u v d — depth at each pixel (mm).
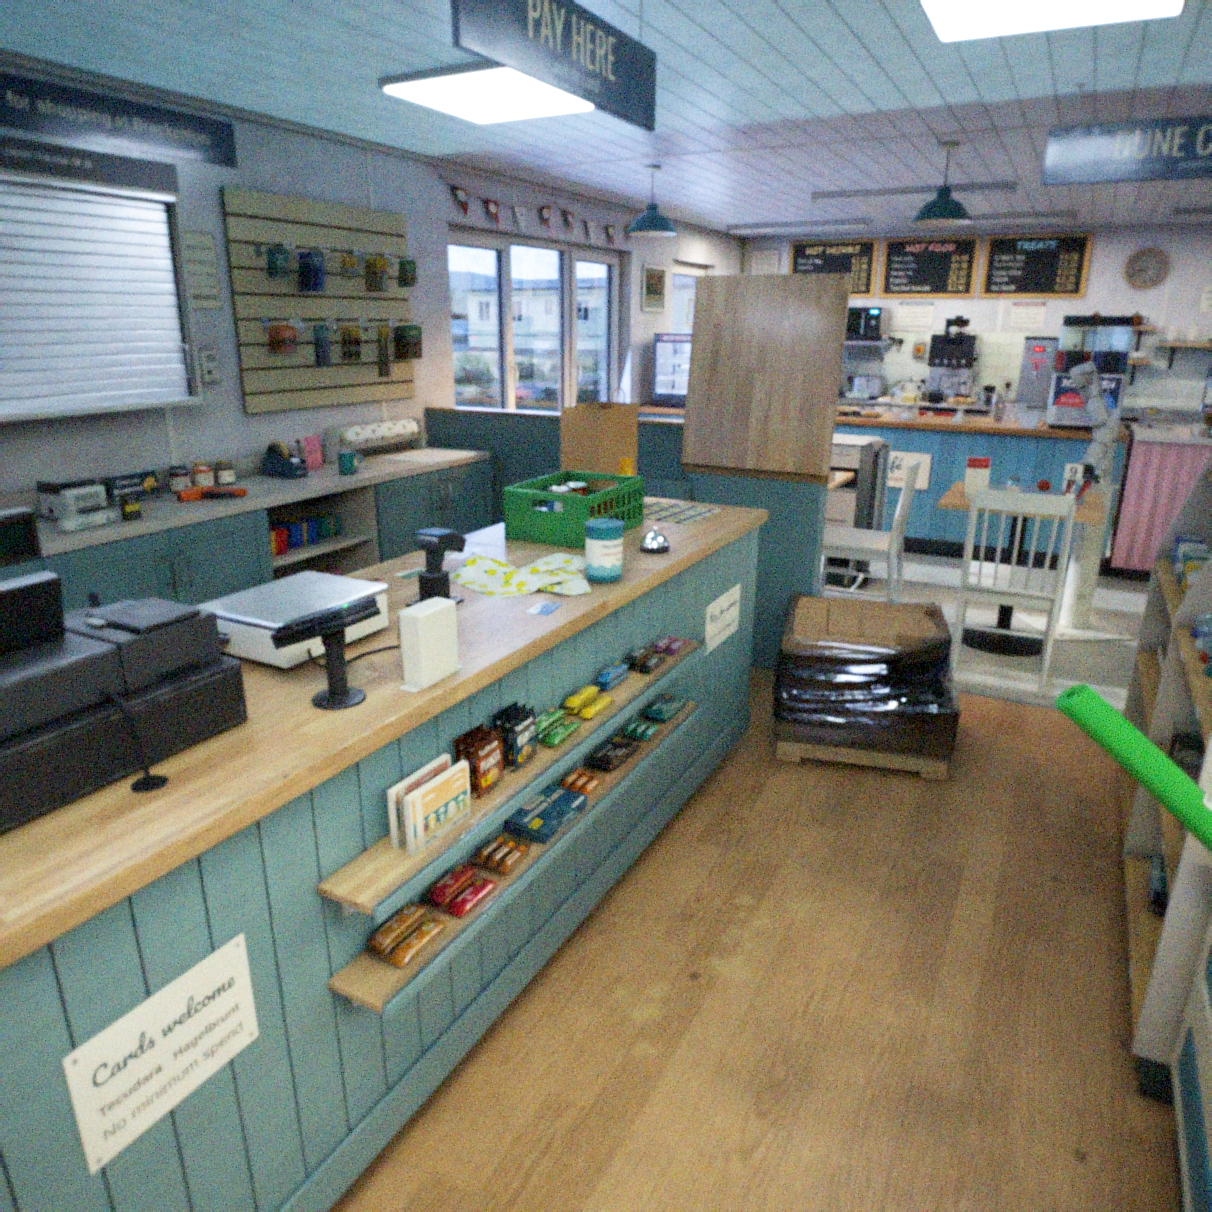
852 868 2576
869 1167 1649
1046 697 3778
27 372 2690
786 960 2199
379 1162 1653
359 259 4079
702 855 2637
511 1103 1785
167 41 2591
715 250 7841
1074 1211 1561
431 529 1947
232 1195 1275
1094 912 2380
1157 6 2136
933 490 6013
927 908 2398
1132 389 7211
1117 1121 1742
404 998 1374
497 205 4933
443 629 1533
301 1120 1387
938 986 2111
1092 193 5354
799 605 3498
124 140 3042
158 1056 1117
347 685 1466
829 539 4601
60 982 988
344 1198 1582
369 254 4055
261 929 1251
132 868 1018
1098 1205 1571
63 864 1012
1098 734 1437
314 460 3889
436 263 4591
